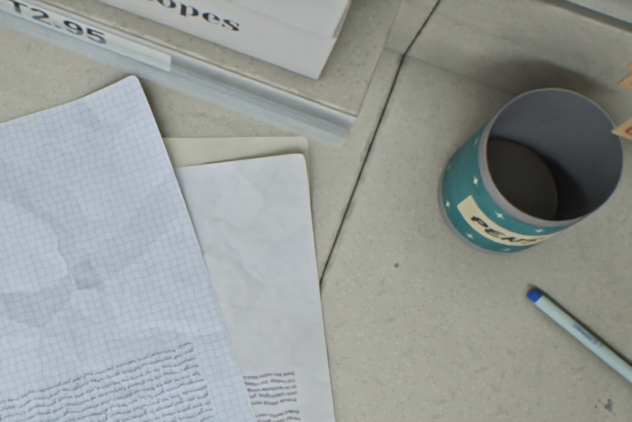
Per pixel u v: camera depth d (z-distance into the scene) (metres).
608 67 0.631
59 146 0.708
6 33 0.720
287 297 0.694
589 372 0.688
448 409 0.685
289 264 0.697
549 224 0.605
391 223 0.701
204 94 0.714
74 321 0.691
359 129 0.710
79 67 0.716
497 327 0.692
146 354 0.688
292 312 0.692
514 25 0.625
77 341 0.689
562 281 0.696
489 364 0.689
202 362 0.687
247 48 0.493
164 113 0.712
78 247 0.698
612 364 0.682
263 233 0.700
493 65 0.683
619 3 0.563
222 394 0.685
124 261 0.697
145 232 0.699
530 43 0.638
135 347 0.689
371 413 0.685
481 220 0.646
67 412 0.683
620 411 0.685
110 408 0.684
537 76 0.675
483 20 0.633
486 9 0.620
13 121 0.710
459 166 0.654
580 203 0.654
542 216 0.700
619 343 0.690
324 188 0.705
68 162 0.706
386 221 0.702
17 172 0.705
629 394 0.686
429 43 0.686
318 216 0.702
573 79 0.661
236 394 0.685
